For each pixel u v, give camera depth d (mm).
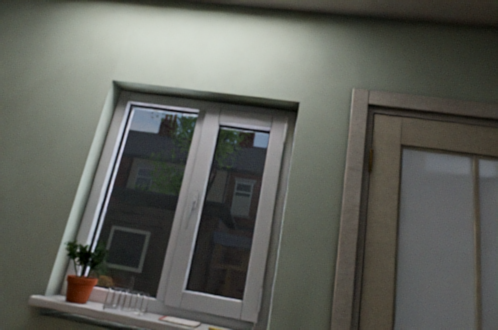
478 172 1296
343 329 1150
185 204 1414
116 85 1554
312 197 1302
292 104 1454
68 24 1617
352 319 1172
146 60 1530
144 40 1562
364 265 1222
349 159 1319
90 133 1443
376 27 1500
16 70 1561
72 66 1547
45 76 1541
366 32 1496
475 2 1355
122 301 1320
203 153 1451
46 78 1538
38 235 1330
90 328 1219
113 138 1524
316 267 1228
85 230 1411
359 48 1475
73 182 1385
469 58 1426
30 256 1309
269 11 1562
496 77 1393
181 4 1607
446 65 1424
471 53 1432
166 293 1297
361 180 1292
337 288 1188
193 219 1372
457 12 1416
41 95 1514
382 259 1224
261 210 1364
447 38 1460
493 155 1305
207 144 1461
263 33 1530
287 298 1204
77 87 1513
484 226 1250
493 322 1159
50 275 1283
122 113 1557
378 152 1339
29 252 1313
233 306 1267
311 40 1503
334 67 1457
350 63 1457
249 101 1492
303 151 1357
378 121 1376
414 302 1193
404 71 1429
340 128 1375
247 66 1486
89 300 1329
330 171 1327
